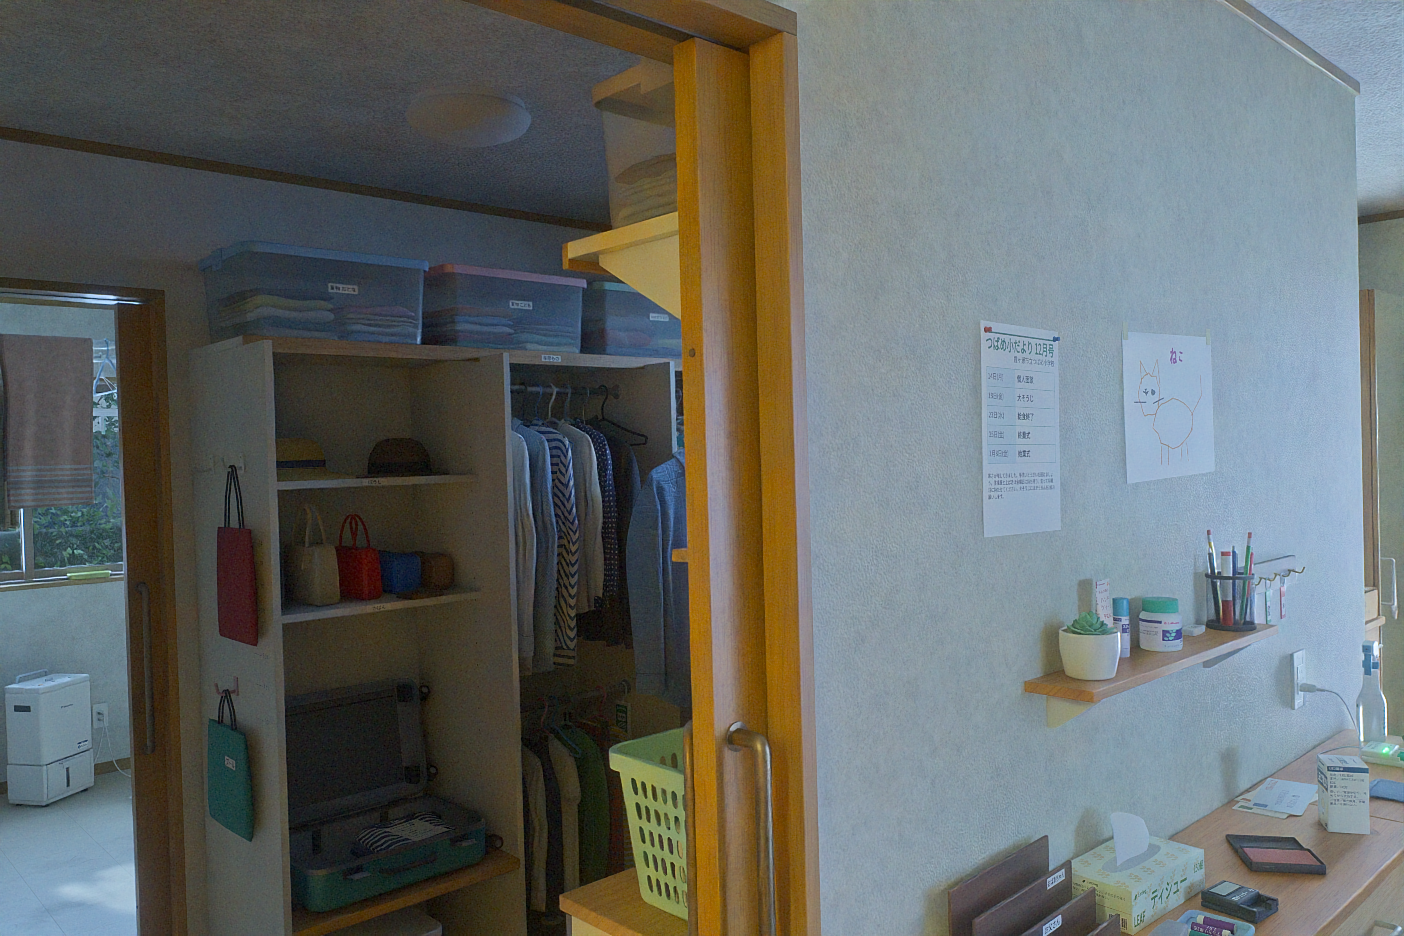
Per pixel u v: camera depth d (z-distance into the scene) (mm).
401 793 3165
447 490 3194
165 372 2859
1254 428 2116
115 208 2790
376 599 2945
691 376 1168
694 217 1157
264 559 2536
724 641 1171
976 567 1430
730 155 1184
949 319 1391
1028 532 1520
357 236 3246
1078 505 1624
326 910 2600
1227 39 2038
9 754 4873
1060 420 1588
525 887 3108
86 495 3995
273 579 2508
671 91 1634
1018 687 1501
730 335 1181
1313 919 1503
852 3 1259
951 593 1389
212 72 2294
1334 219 2465
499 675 3011
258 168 3032
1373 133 3004
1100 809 1664
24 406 3857
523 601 3039
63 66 2237
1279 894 1589
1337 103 2487
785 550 1179
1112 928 1420
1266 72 2177
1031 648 1526
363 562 2922
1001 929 1347
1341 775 1825
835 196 1235
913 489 1334
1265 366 2160
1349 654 2515
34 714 4839
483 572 3057
